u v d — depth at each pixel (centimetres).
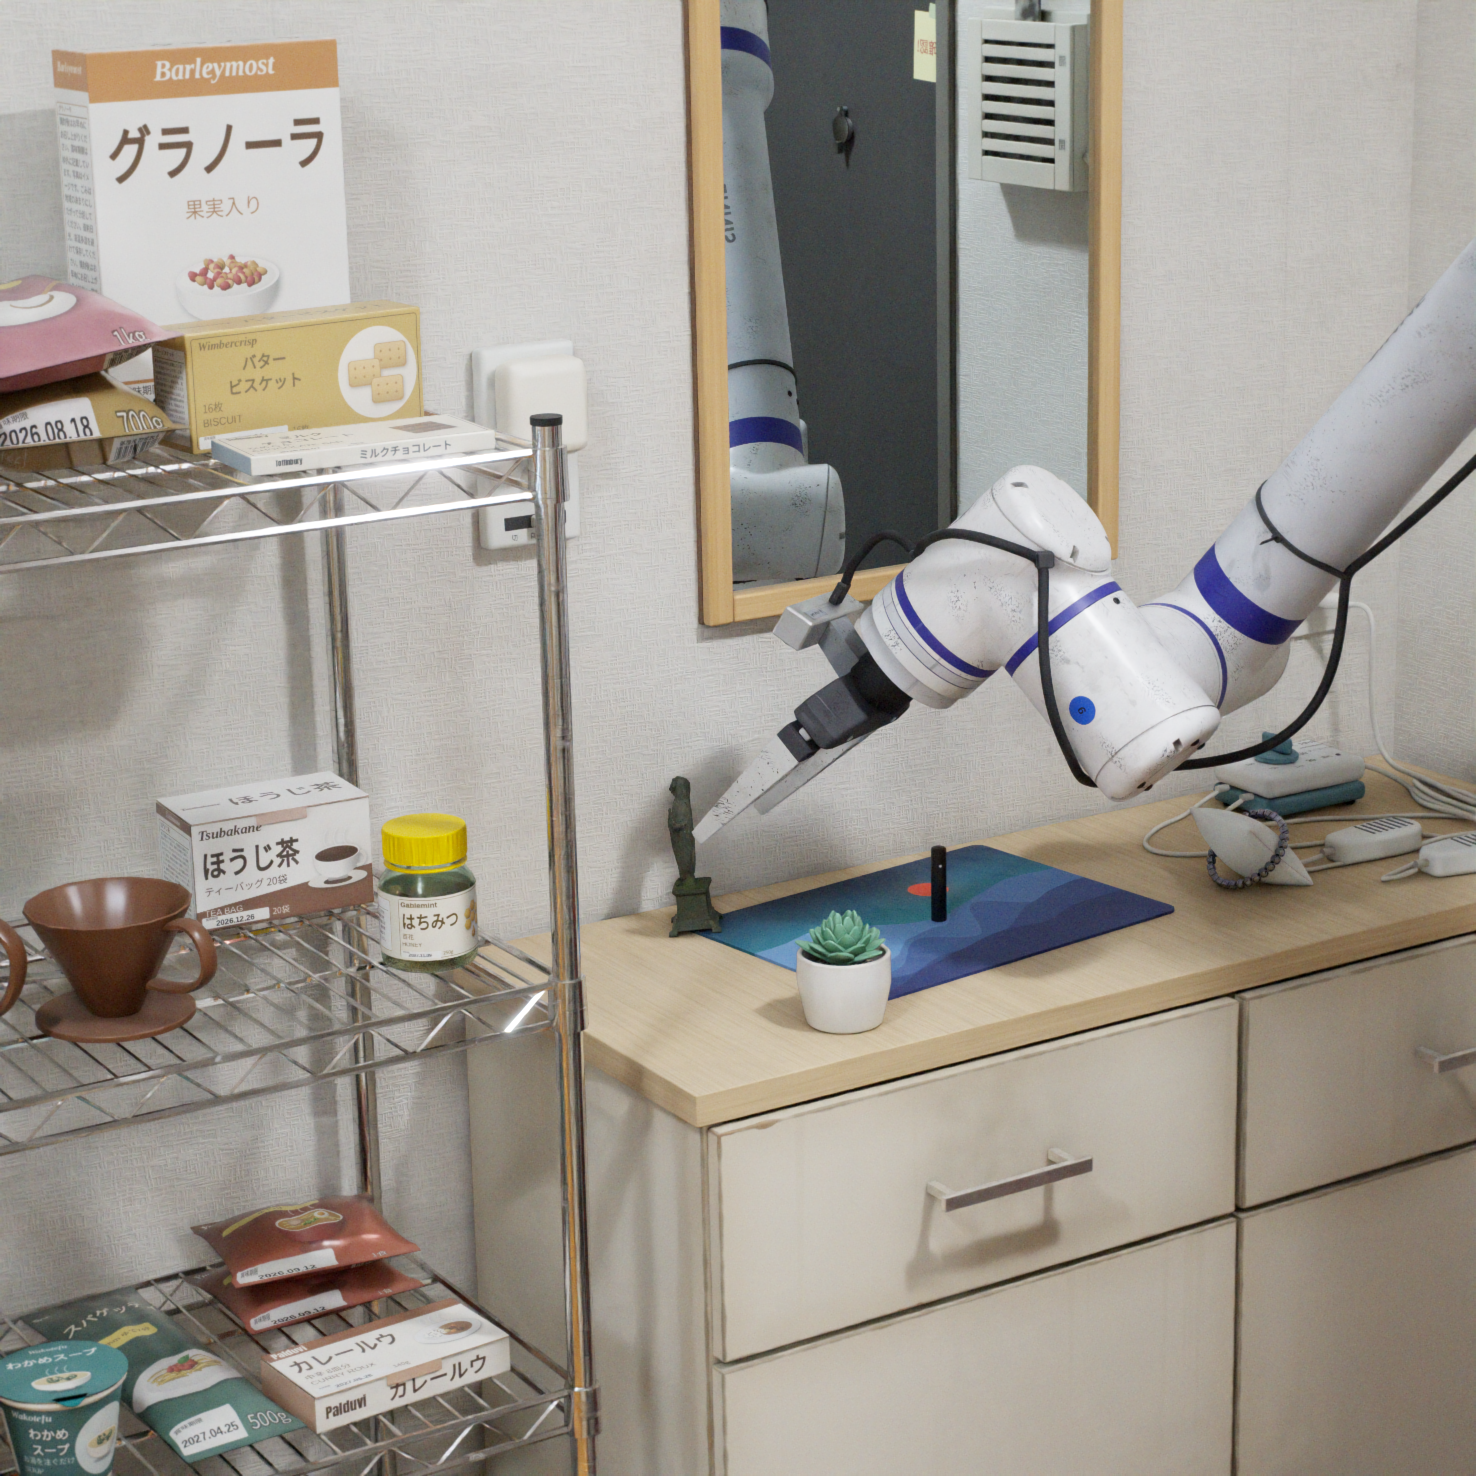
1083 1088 240.4
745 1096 225.6
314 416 211.9
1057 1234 242.2
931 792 275.4
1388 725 301.5
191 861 225.7
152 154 214.3
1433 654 295.9
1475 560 289.5
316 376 211.4
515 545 247.6
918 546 238.3
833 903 261.3
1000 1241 239.4
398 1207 256.6
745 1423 230.5
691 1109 224.2
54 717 232.9
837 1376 234.0
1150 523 281.6
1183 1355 251.6
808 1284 230.9
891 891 263.9
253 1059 247.1
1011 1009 238.2
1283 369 285.7
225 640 238.6
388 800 248.4
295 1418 218.4
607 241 248.0
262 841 227.6
